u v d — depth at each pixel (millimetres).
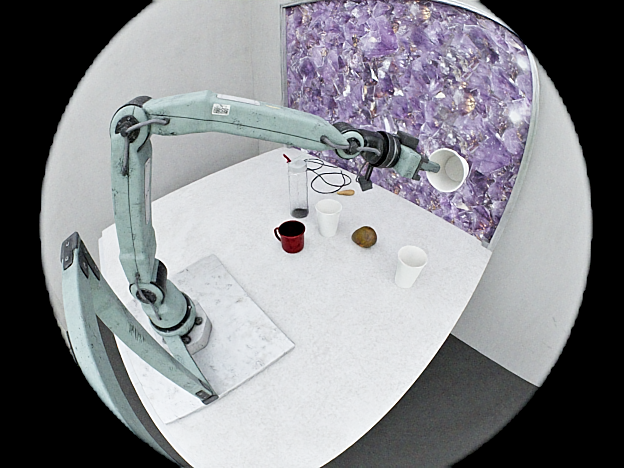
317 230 962
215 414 440
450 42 611
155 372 483
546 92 421
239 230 962
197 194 1171
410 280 714
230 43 1307
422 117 876
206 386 391
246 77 1548
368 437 876
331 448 388
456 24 537
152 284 428
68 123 691
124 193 302
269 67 1416
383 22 746
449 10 509
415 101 862
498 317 1001
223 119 305
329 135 367
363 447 829
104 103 897
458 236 928
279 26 1094
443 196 968
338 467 734
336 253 870
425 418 915
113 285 711
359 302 715
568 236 570
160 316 465
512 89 531
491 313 1032
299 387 520
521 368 906
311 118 359
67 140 754
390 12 692
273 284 767
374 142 406
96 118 900
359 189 1185
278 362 572
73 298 100
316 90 1208
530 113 518
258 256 858
